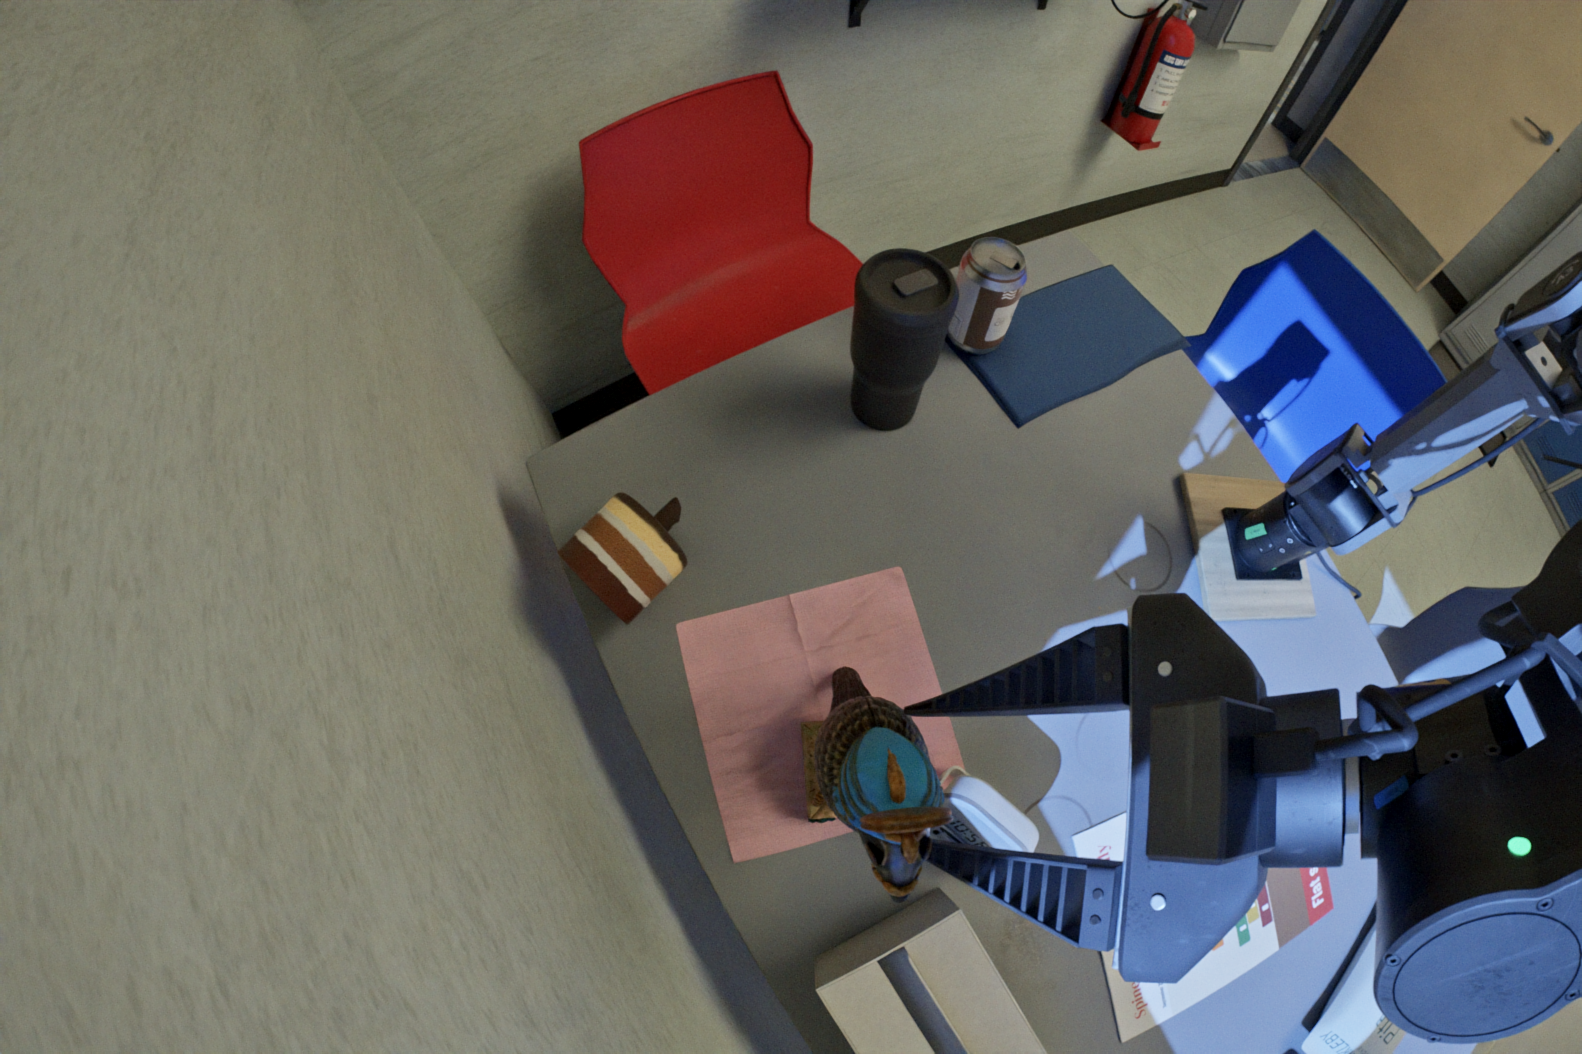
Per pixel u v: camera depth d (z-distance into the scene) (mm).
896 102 990
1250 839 112
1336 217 1858
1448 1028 58
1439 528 1310
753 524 534
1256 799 117
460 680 341
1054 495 542
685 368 934
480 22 530
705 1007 395
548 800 374
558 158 787
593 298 1096
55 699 76
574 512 540
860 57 861
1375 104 1424
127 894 74
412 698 276
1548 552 1267
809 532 531
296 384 272
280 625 193
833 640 496
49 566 85
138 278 144
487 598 455
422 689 290
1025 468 552
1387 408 659
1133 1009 372
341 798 183
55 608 84
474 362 764
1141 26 970
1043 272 646
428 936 185
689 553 525
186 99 178
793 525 533
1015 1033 323
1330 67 1632
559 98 695
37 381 88
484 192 766
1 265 68
